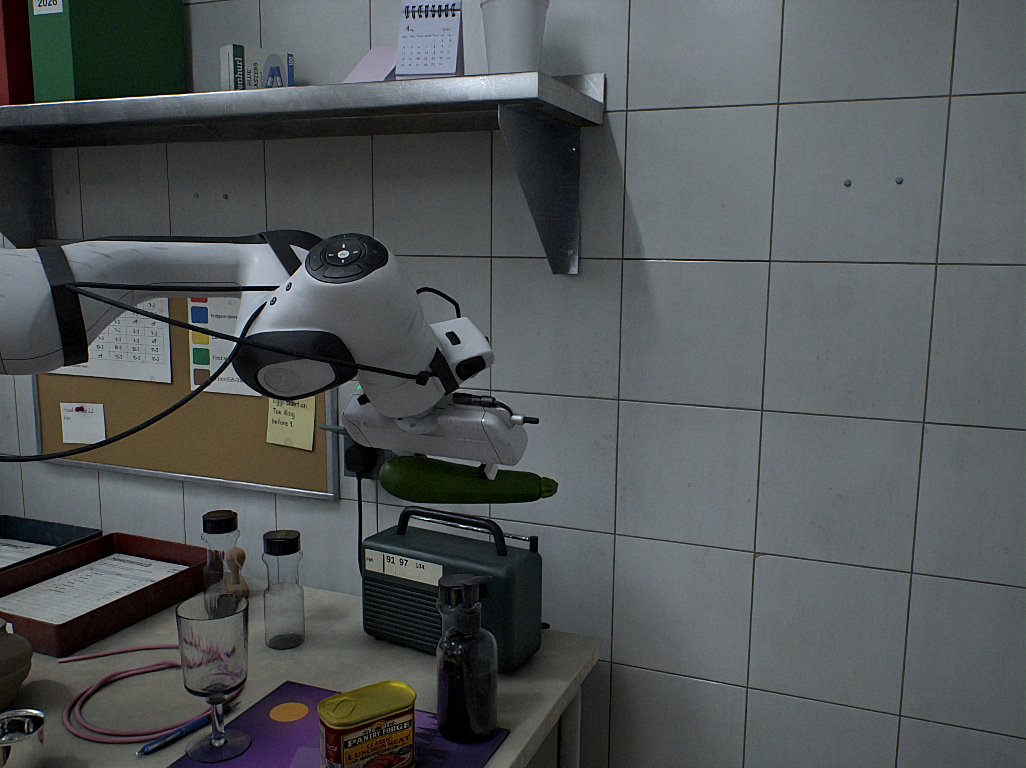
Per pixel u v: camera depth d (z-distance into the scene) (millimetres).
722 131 1199
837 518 1214
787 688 1272
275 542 1240
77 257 808
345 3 1378
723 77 1189
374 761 935
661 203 1242
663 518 1305
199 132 1502
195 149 1519
